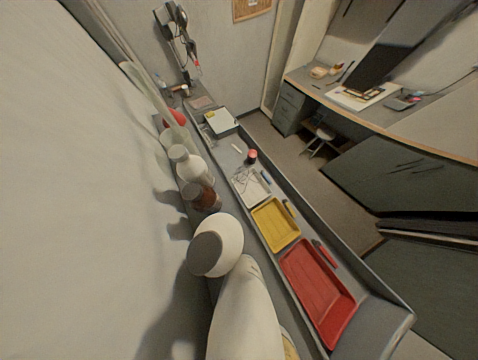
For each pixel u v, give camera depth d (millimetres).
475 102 186
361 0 1465
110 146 197
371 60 95
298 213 897
